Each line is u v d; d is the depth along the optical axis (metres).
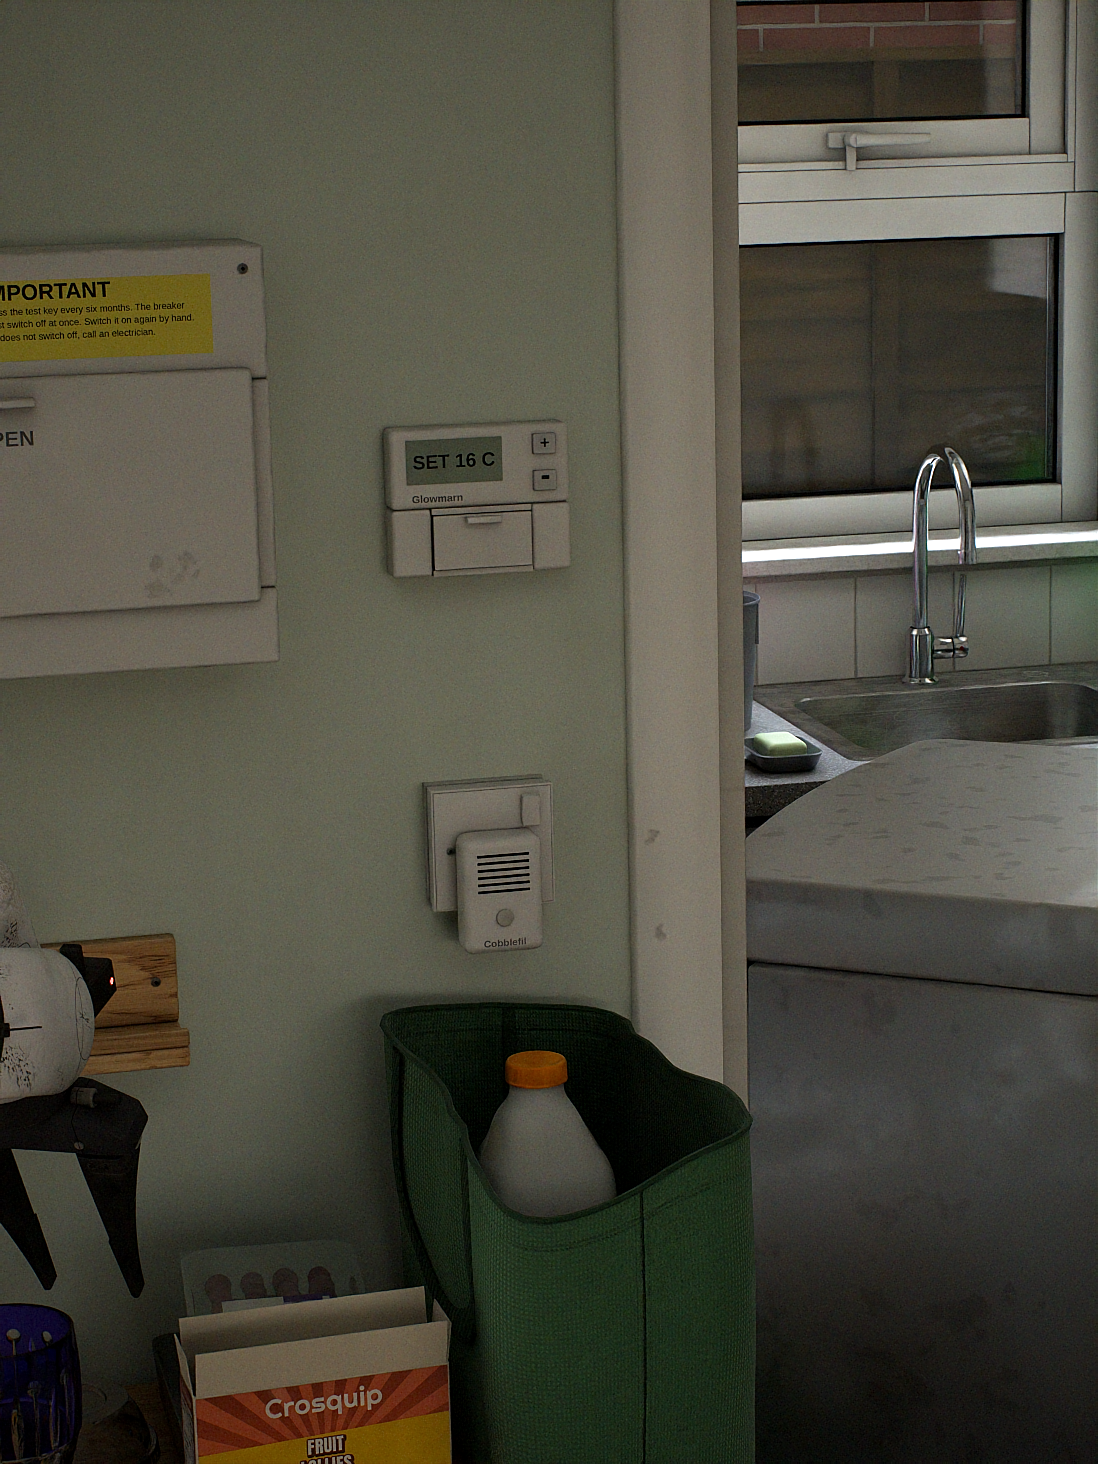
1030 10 4.603
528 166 2.085
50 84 2.003
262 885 2.142
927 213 4.609
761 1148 3.258
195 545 1.984
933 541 4.596
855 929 3.178
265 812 2.132
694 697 2.173
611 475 2.141
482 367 2.105
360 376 2.087
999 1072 3.128
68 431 1.951
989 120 4.619
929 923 3.142
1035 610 4.610
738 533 2.171
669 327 2.114
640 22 2.068
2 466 1.946
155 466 1.968
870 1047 3.182
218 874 2.133
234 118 2.034
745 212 4.544
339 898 2.157
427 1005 2.138
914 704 4.466
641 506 2.135
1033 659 4.625
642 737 2.168
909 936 3.154
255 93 2.034
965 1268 3.187
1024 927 3.100
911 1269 3.213
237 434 1.976
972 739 4.493
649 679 2.161
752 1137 3.260
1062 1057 3.096
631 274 2.101
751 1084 3.248
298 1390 1.841
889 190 4.588
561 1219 1.795
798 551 4.532
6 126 2.001
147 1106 2.154
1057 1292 3.150
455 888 2.139
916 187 4.597
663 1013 2.214
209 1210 2.180
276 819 2.135
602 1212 1.801
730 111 2.109
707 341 2.126
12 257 1.930
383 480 2.105
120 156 2.022
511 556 2.106
